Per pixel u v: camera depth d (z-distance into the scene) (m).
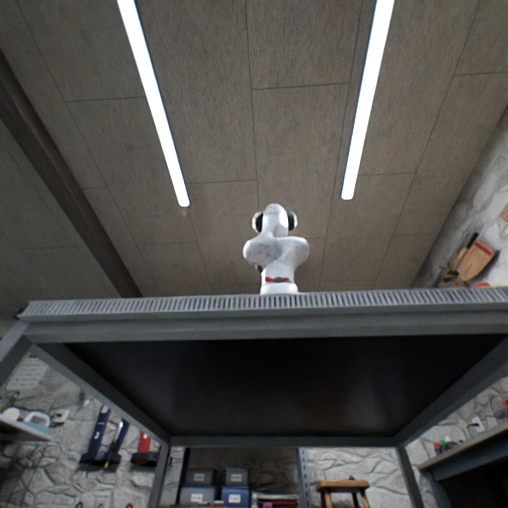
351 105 1.613
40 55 1.472
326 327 0.603
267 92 1.573
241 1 1.308
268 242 0.975
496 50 1.419
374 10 1.307
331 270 2.623
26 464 1.896
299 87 1.553
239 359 0.822
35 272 2.725
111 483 1.882
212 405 1.130
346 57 1.452
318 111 1.639
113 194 2.073
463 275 1.906
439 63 1.464
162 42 1.422
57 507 1.797
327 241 2.365
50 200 2.122
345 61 1.464
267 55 1.452
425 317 0.602
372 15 1.334
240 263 2.578
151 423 1.282
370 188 1.996
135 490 1.845
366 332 0.615
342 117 1.660
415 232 2.277
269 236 1.008
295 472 1.863
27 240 2.423
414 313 0.612
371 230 2.271
